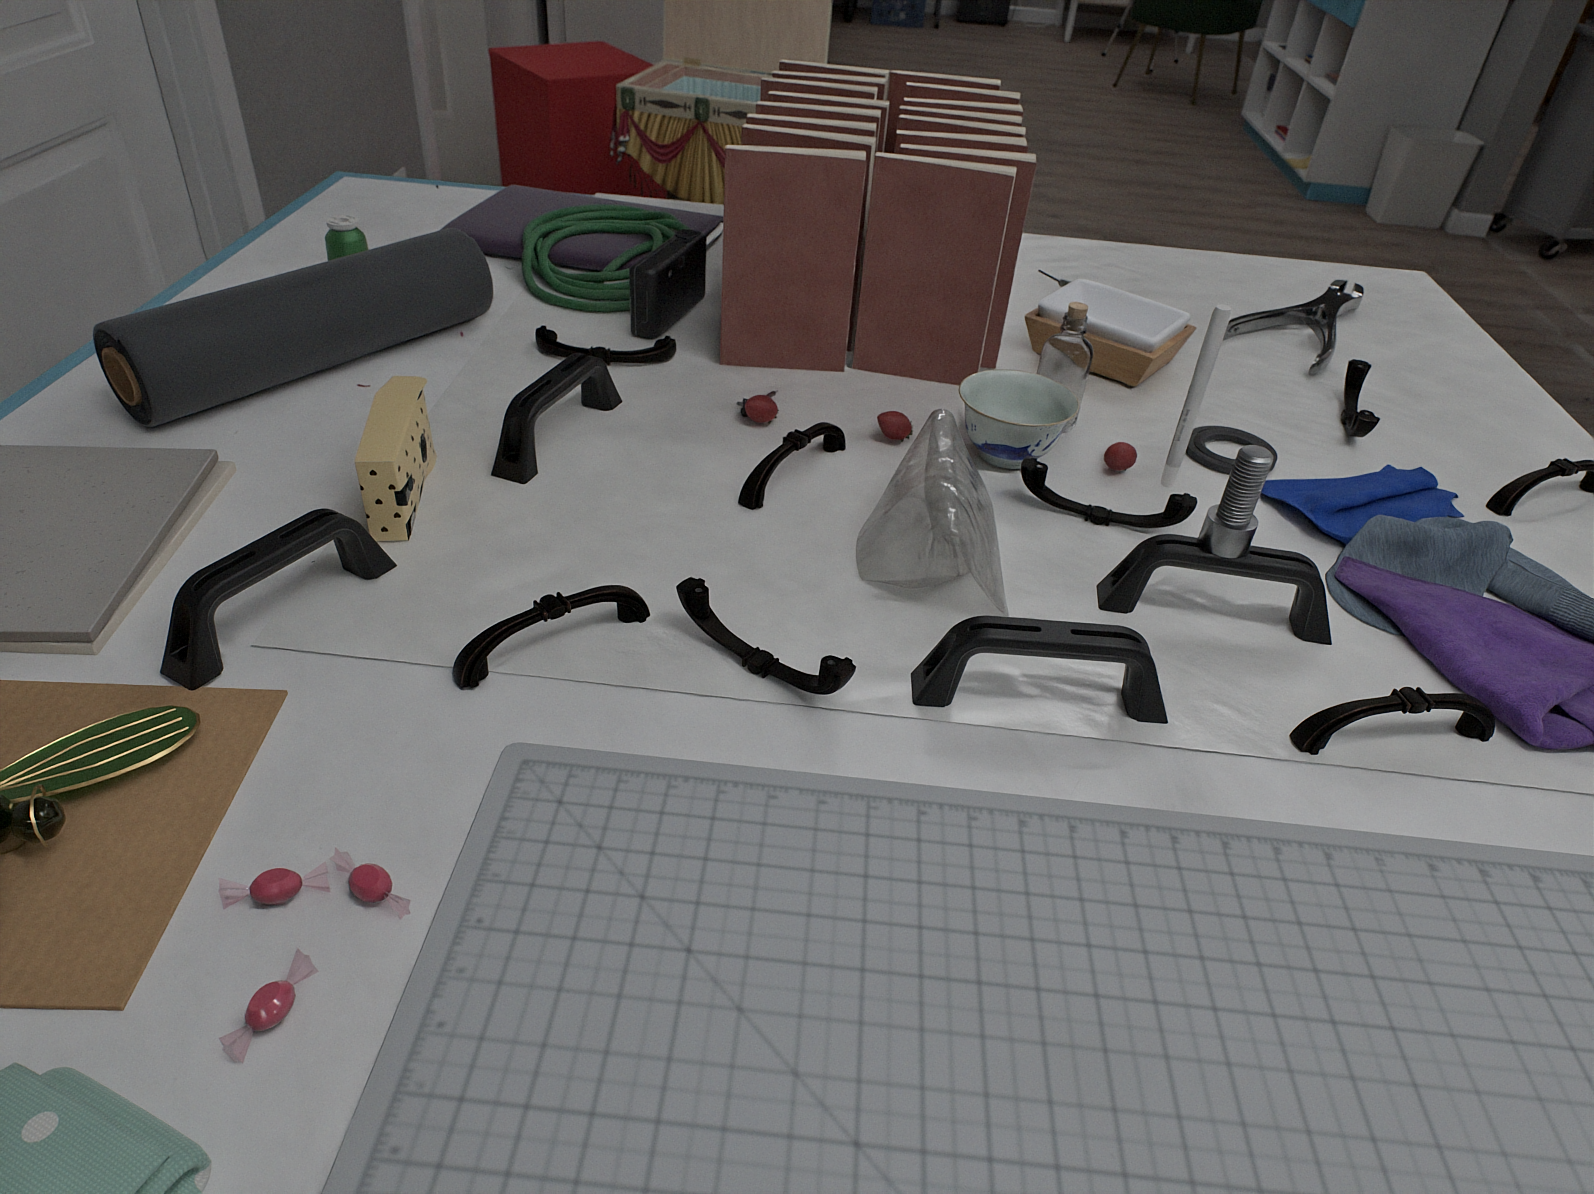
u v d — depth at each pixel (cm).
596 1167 40.1
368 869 48.6
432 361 91.1
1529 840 56.4
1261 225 425.4
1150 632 67.9
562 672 61.5
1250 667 65.8
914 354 92.6
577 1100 42.1
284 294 82.2
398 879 49.9
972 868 52.2
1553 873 54.3
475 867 50.4
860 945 48.4
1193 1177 41.3
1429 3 410.3
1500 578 73.3
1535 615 72.1
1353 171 448.7
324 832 51.8
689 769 56.1
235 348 79.3
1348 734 61.7
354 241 98.3
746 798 54.7
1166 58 679.3
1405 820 56.9
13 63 156.2
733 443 83.2
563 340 95.6
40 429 78.7
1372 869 53.8
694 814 53.7
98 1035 43.2
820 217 85.7
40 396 82.4
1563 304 377.6
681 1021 44.9
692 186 241.3
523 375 89.8
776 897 50.1
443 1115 41.3
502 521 72.9
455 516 73.0
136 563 64.6
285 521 71.6
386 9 252.1
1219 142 523.0
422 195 123.5
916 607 68.4
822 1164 40.8
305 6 217.2
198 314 78.1
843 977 47.1
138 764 52.5
